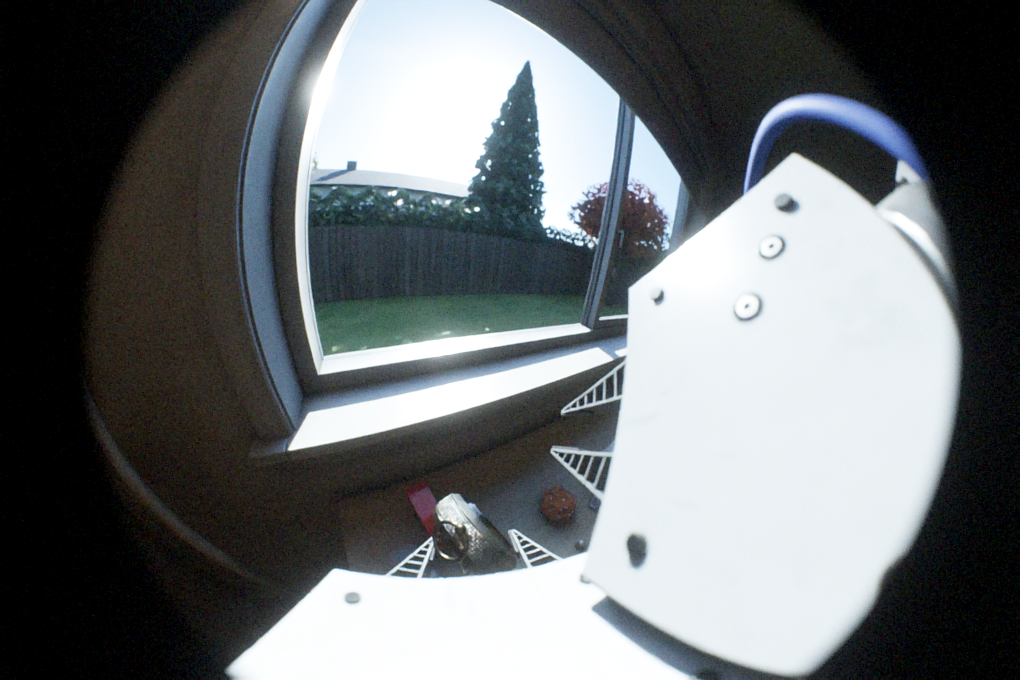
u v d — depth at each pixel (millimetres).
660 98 449
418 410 350
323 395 319
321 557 320
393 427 303
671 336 58
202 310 103
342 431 265
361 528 269
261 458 168
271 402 192
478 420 457
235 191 88
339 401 319
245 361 155
